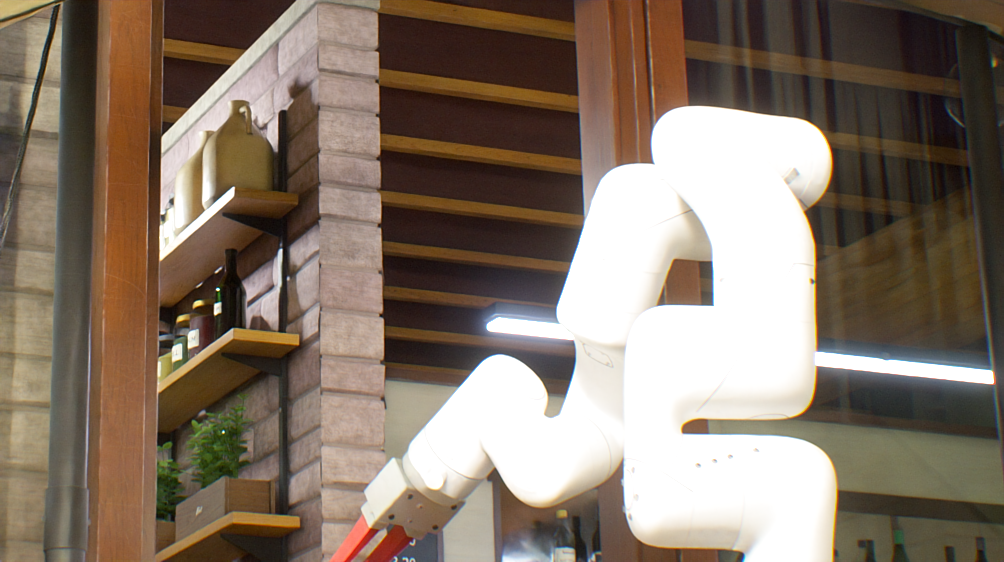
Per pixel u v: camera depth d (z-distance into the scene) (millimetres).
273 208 5818
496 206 9993
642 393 2071
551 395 9166
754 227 2093
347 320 5628
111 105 3904
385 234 10486
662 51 4284
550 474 2286
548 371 12590
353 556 2450
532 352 11930
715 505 2046
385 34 8699
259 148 5917
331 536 5438
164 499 6154
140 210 3860
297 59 5980
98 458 3704
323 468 5486
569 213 10119
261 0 8577
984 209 3814
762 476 2053
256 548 5590
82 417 3220
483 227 10658
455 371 12391
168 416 6309
